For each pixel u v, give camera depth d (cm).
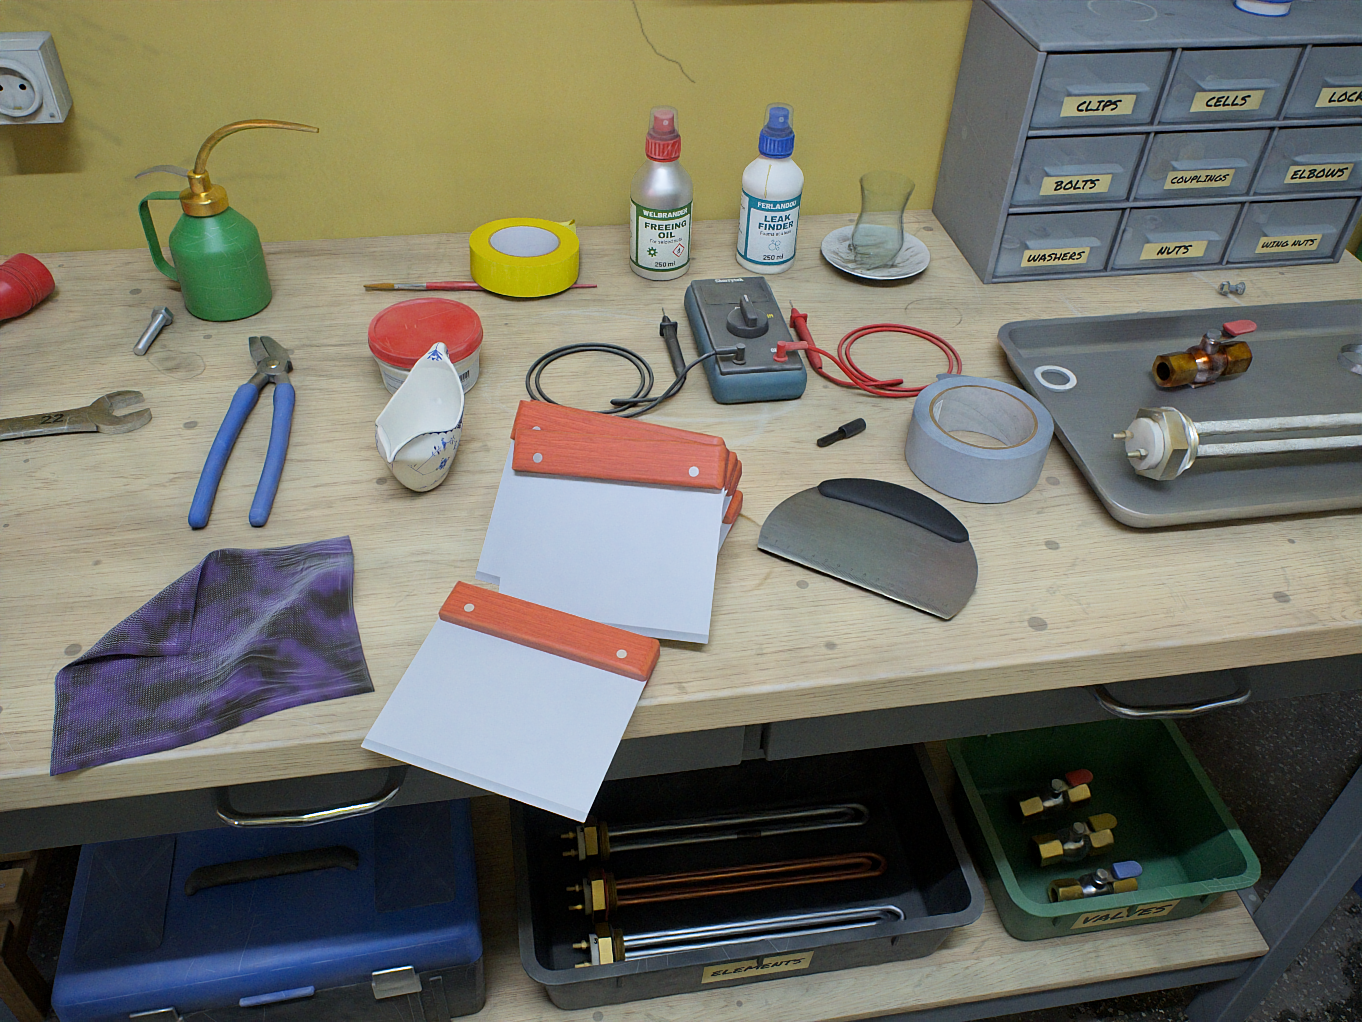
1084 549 86.8
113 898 113.5
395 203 117.8
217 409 96.1
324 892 115.0
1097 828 137.1
